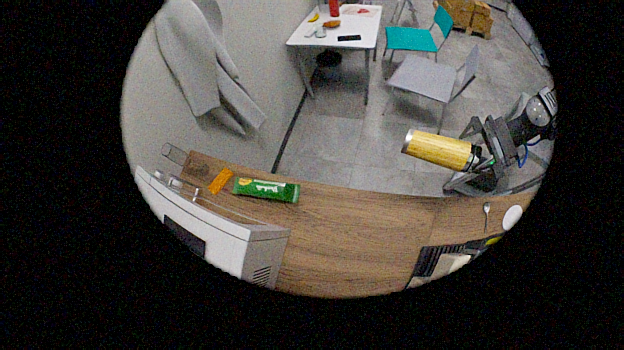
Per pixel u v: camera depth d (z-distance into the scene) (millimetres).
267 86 1285
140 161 435
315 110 1885
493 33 2623
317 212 556
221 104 840
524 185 720
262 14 1027
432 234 475
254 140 1227
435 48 1652
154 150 515
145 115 469
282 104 1542
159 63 493
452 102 1823
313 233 514
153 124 511
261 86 1216
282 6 1206
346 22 1462
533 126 208
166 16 375
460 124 1673
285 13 1274
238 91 850
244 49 972
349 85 2037
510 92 1842
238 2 796
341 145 1658
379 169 1510
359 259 452
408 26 2679
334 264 445
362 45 1259
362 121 1778
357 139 1679
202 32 495
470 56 1245
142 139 456
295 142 1704
